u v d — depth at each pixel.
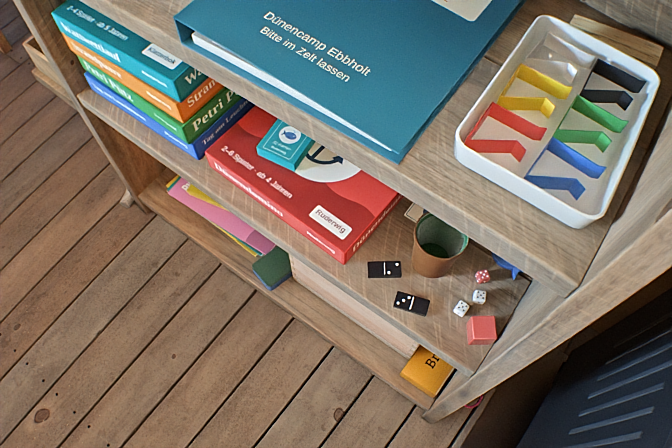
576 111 0.473
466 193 0.434
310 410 1.113
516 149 0.438
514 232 0.418
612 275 0.353
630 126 0.462
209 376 1.142
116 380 1.138
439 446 1.081
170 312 1.207
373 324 1.037
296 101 0.472
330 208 0.757
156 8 0.532
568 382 0.945
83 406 1.102
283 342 1.181
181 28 0.491
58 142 1.421
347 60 0.467
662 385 0.556
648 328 0.717
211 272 1.255
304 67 0.460
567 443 0.739
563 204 0.397
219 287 1.237
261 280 1.133
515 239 0.415
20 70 1.549
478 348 0.717
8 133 1.436
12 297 1.211
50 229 1.297
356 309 1.032
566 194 0.432
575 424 0.761
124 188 1.355
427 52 0.479
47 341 1.165
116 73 0.768
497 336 0.725
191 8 0.480
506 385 1.138
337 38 0.477
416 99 0.455
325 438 1.101
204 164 0.846
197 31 0.469
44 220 1.309
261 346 1.175
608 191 0.410
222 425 1.095
